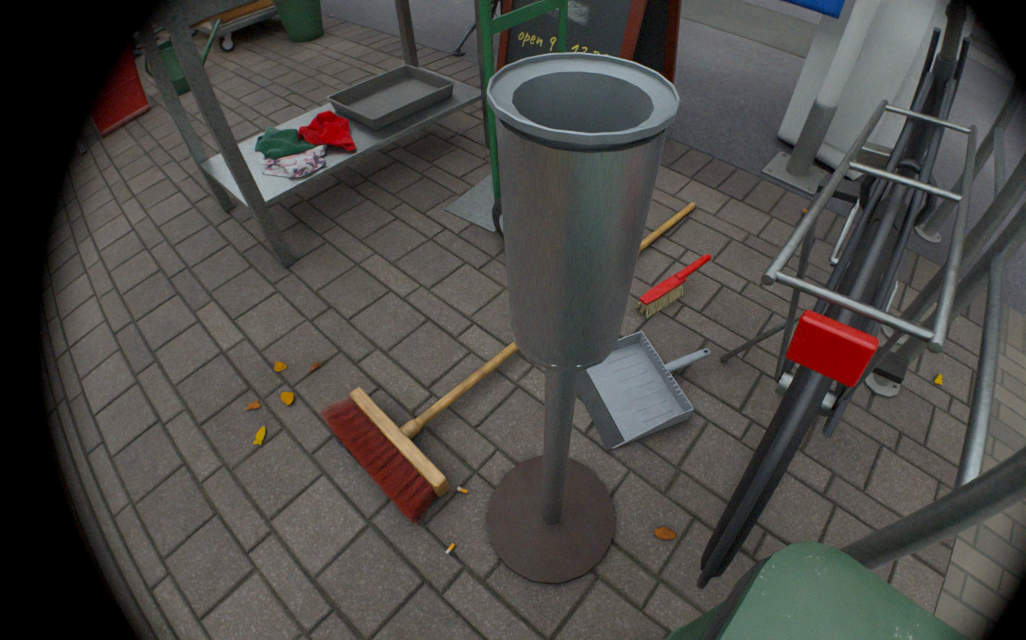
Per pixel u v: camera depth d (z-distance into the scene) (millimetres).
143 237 1401
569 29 1564
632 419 1058
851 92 1549
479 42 1471
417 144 1775
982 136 2216
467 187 1603
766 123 2023
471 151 1752
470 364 1140
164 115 1967
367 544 866
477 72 2228
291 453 974
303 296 1259
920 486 975
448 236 1436
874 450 1032
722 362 1176
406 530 889
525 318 361
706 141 1879
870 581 303
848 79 1534
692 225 1521
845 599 288
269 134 1352
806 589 294
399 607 805
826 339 340
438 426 1032
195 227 1436
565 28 1229
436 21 2732
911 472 997
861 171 476
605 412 1064
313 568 832
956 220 397
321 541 864
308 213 1488
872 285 453
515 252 315
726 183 1689
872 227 494
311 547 855
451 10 2885
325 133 1382
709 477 982
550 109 302
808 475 991
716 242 1472
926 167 587
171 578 789
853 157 489
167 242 1390
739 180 1706
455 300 1273
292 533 869
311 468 955
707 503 948
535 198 264
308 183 1284
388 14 2831
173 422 997
